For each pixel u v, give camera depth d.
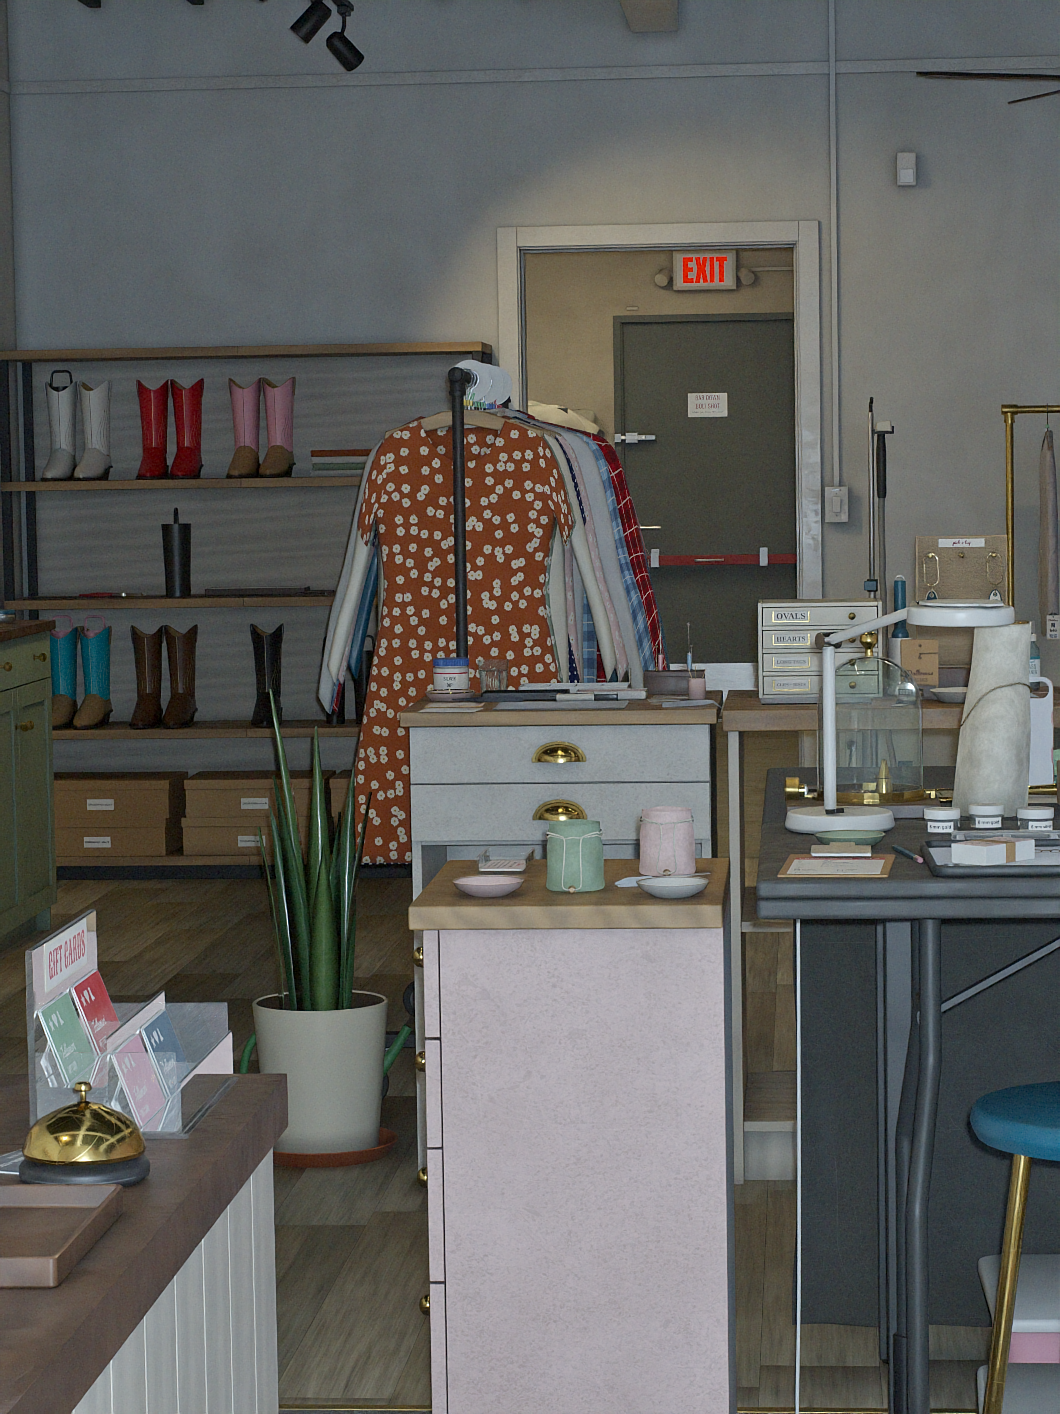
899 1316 4.320
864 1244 5.172
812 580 11.230
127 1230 2.023
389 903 10.444
